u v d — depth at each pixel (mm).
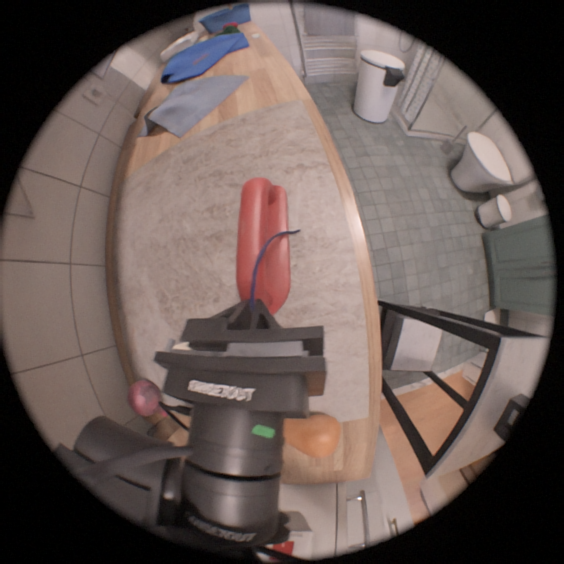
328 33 420
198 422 70
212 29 272
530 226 282
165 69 262
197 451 57
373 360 211
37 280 141
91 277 284
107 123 253
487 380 154
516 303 477
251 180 157
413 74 422
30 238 119
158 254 277
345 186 218
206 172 258
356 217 216
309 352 99
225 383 80
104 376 260
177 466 51
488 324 376
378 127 983
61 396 133
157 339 280
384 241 1015
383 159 994
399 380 979
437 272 931
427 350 673
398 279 997
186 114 270
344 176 218
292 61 800
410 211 968
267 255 199
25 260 111
